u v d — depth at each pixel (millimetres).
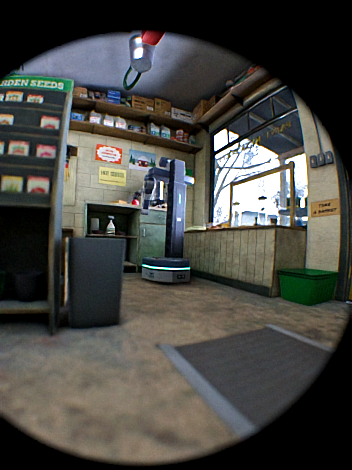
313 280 1185
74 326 838
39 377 505
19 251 1018
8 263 1001
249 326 922
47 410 390
